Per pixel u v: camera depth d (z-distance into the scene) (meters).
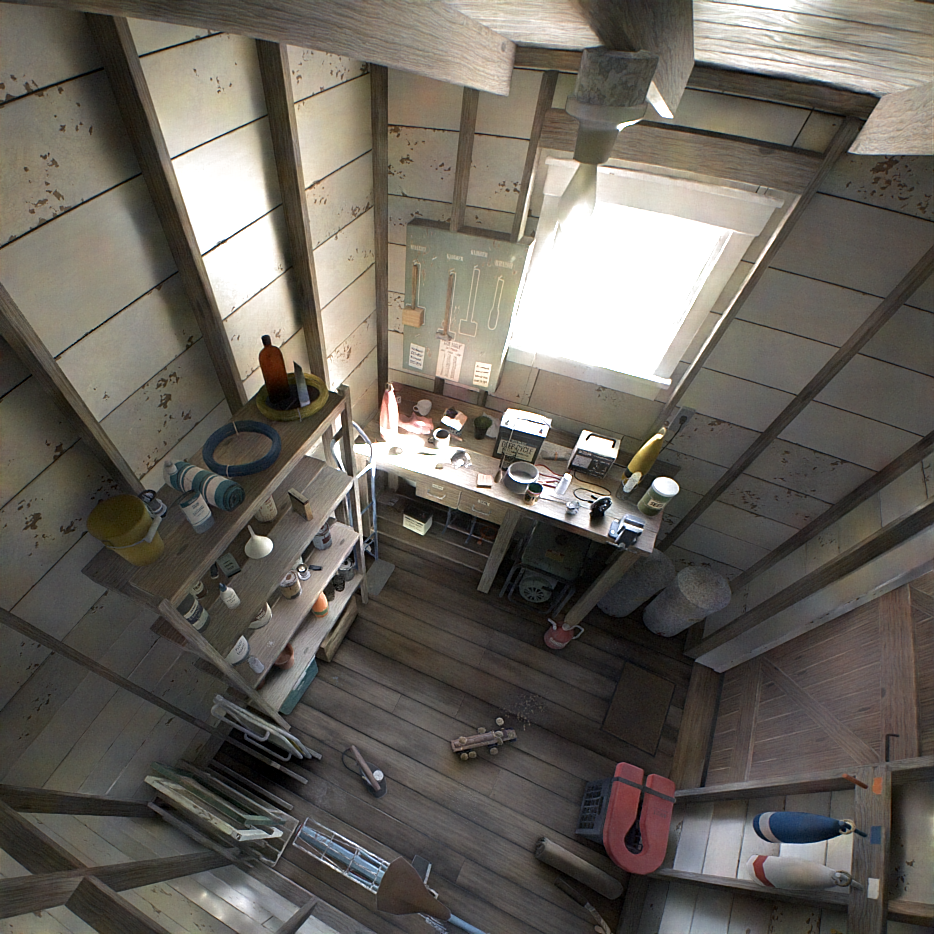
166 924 1.212
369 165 1.548
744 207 1.244
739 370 1.636
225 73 0.942
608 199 1.388
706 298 1.491
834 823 1.125
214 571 1.593
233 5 0.477
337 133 1.339
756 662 2.237
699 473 2.072
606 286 1.645
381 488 3.231
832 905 1.128
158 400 1.230
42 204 0.776
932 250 1.095
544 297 1.758
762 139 1.109
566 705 2.510
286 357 1.648
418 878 1.339
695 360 1.642
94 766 1.664
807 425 1.672
